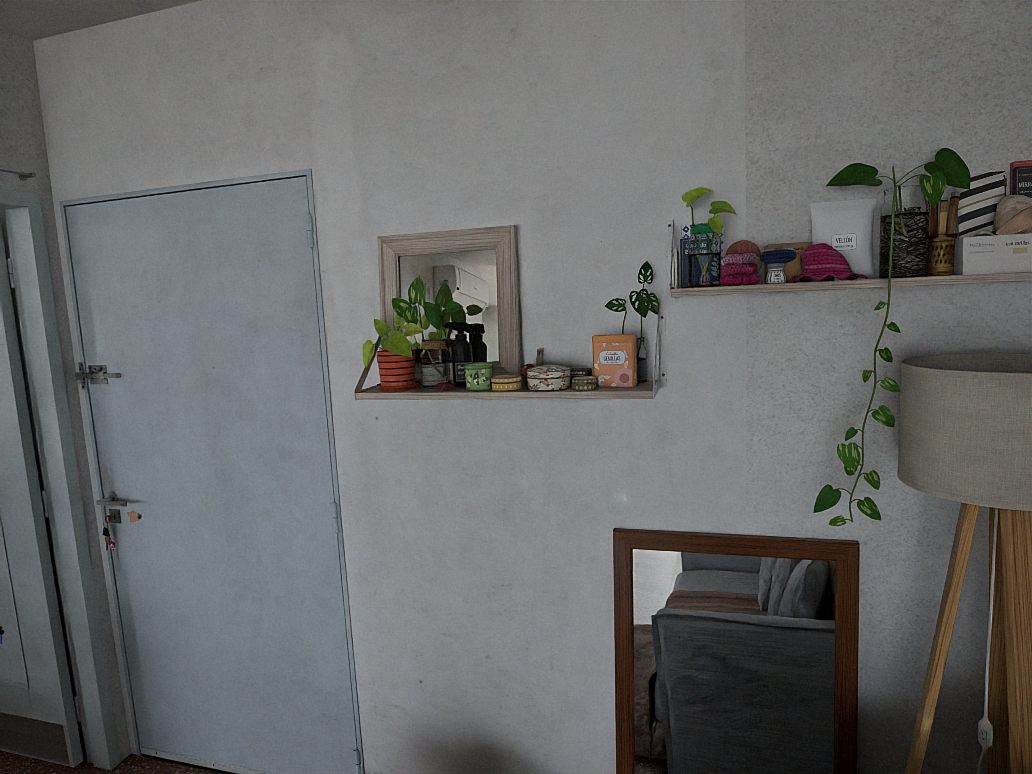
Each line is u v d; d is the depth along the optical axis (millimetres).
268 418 2041
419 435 1899
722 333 1617
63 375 2199
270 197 1927
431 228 1797
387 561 1992
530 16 1640
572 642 1853
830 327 1544
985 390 1108
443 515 1914
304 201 1896
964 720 1581
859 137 1470
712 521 1690
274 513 2086
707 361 1637
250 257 1976
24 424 2206
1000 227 1265
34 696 2367
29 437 2222
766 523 1652
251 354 2025
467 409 1844
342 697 2114
